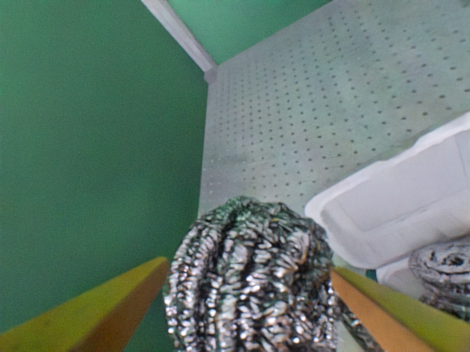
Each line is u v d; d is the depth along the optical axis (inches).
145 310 2.67
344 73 18.12
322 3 22.38
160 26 24.91
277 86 22.44
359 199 9.96
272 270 2.38
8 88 11.97
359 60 17.70
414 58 15.12
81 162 14.23
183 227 20.43
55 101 13.80
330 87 18.46
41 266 11.35
